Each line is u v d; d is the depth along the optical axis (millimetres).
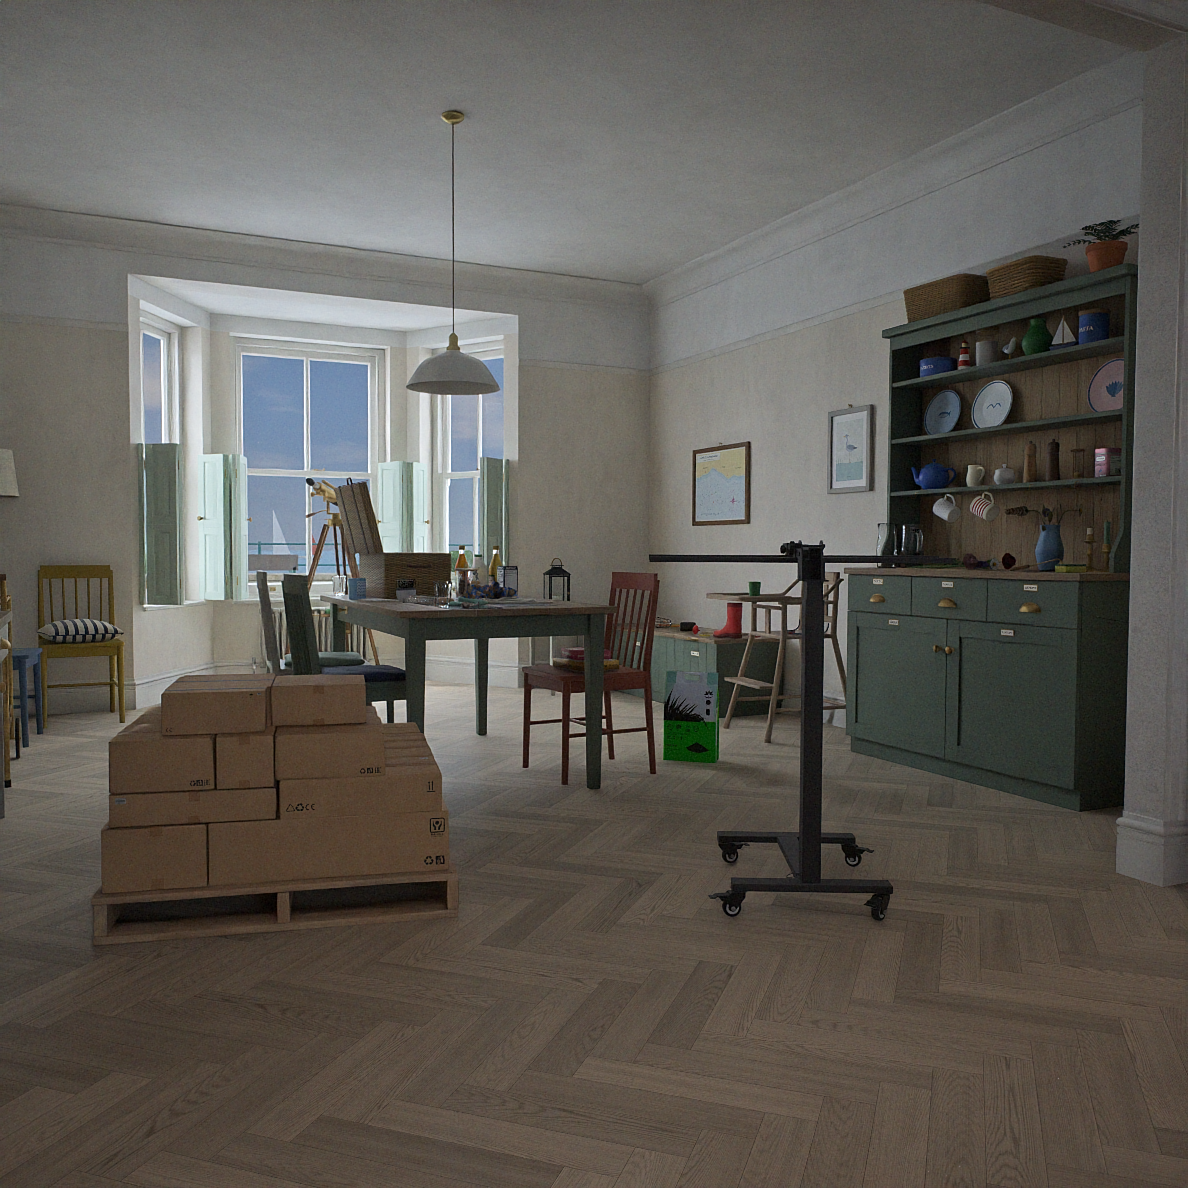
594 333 7660
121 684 5925
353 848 2773
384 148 5078
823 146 5030
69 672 6279
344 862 2769
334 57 4142
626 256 6921
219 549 7188
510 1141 1747
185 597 7345
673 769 4733
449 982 2388
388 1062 2014
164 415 7190
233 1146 1729
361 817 2774
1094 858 3380
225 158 5216
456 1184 1627
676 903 2931
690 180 5498
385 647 8007
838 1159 1699
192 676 3075
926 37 3961
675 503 7557
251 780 2708
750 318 6670
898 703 4831
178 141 5001
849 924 2771
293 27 3905
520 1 3714
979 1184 1633
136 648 6459
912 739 4741
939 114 4657
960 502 5037
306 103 4570
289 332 7610
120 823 2633
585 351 7636
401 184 5576
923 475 5007
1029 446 4483
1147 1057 2047
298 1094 1894
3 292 6052
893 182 5376
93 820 3801
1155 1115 1836
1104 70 4183
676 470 7538
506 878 3148
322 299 6960
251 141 4998
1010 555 4555
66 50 4093
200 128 4846
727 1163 1686
